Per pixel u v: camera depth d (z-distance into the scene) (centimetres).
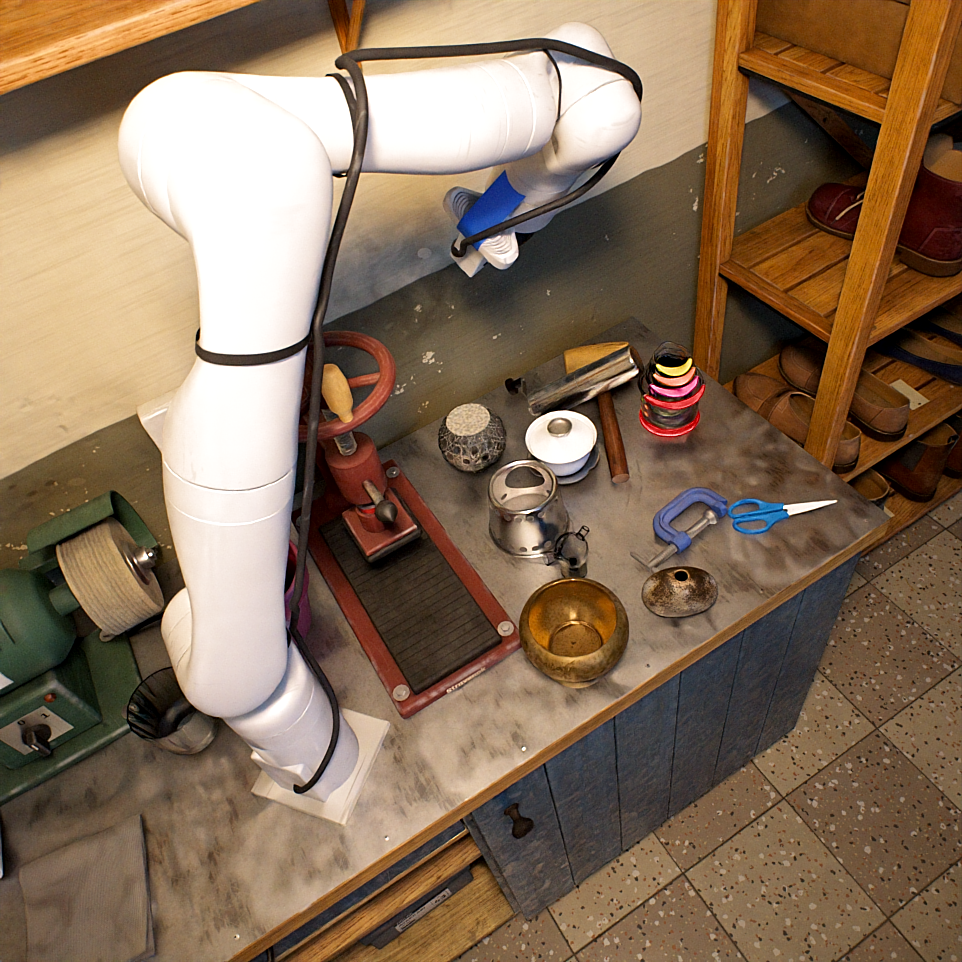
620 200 119.0
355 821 87.5
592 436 111.4
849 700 167.5
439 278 110.6
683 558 103.0
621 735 105.0
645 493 110.7
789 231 134.3
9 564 103.5
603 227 120.6
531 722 91.8
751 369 164.6
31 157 76.2
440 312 114.5
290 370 50.1
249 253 42.5
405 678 94.3
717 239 128.2
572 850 128.1
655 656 94.8
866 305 107.6
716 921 145.1
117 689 101.0
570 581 95.3
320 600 107.1
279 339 47.6
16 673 85.8
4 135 74.0
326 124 49.7
